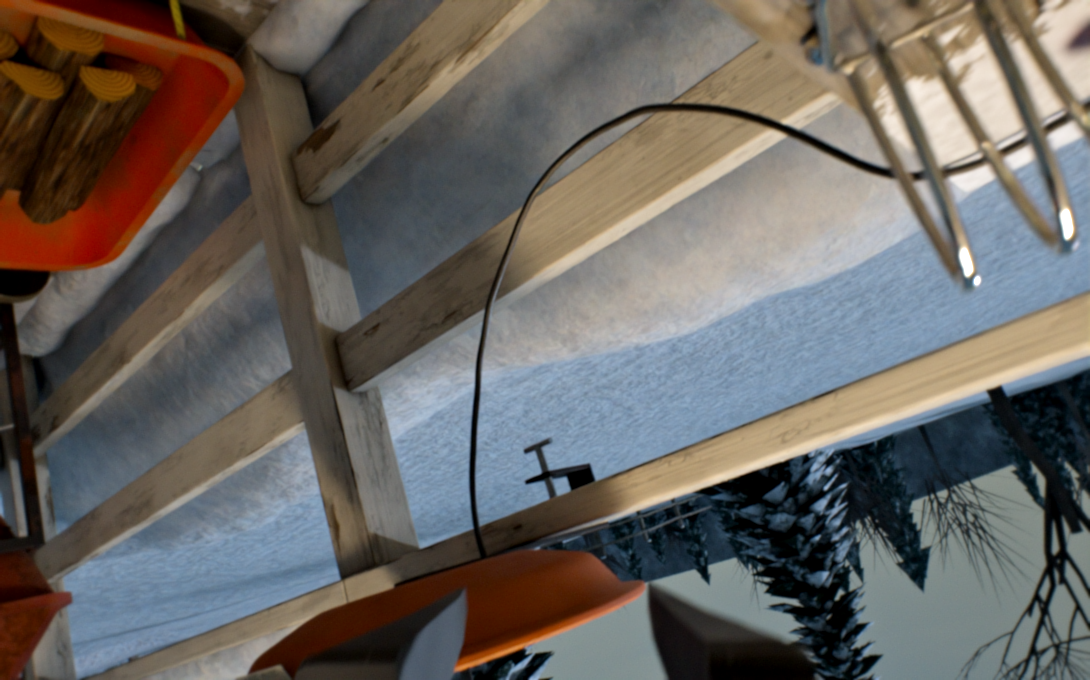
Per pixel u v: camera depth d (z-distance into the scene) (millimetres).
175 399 1927
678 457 760
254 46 1306
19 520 1981
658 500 825
